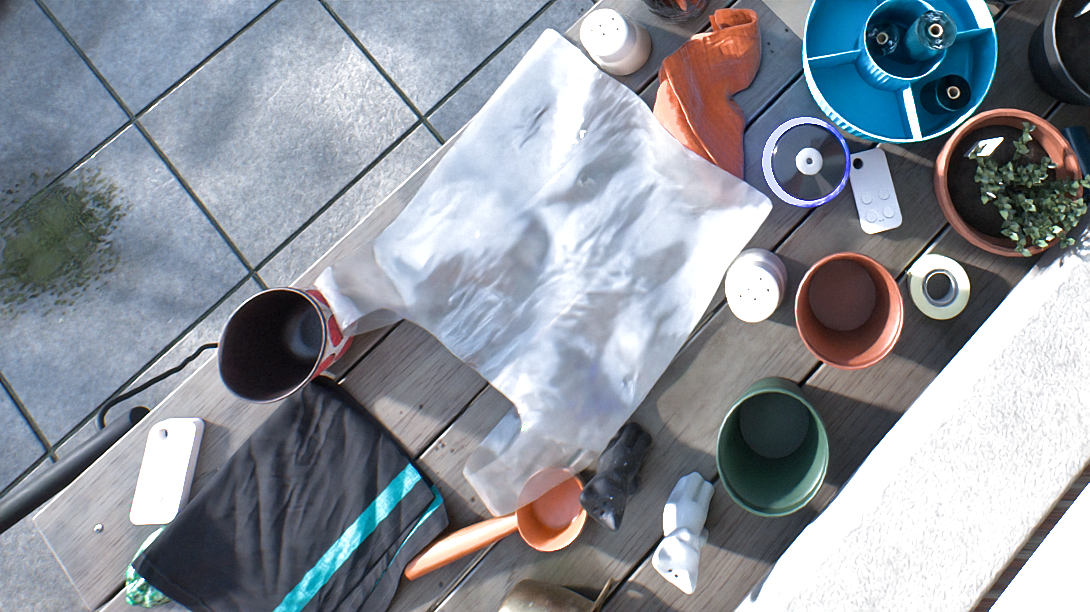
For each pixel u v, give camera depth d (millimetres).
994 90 725
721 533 638
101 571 640
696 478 639
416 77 1604
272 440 653
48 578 1395
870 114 685
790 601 516
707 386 665
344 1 1647
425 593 631
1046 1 746
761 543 636
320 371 626
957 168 624
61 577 1395
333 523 640
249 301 622
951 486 531
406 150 1567
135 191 1556
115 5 1651
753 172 710
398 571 621
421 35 1626
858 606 515
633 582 630
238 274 1513
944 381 580
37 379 1474
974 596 515
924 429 543
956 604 514
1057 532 506
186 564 625
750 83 730
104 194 1555
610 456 604
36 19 1647
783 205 702
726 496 644
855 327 669
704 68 699
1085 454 535
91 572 640
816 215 699
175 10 1647
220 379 673
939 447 537
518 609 583
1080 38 635
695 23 745
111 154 1575
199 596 627
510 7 1638
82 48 1629
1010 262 687
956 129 612
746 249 693
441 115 1583
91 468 659
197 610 626
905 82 617
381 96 1594
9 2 1657
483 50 1616
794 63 734
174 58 1621
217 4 1649
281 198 1546
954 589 516
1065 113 719
